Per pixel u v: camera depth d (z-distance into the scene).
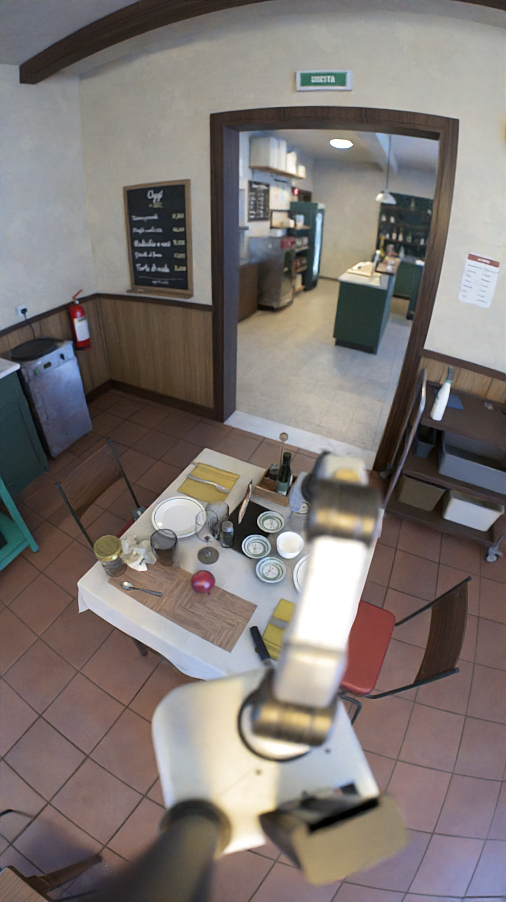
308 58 1.276
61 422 2.580
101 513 2.244
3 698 1.216
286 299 5.777
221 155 1.868
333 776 0.298
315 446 2.806
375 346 4.304
